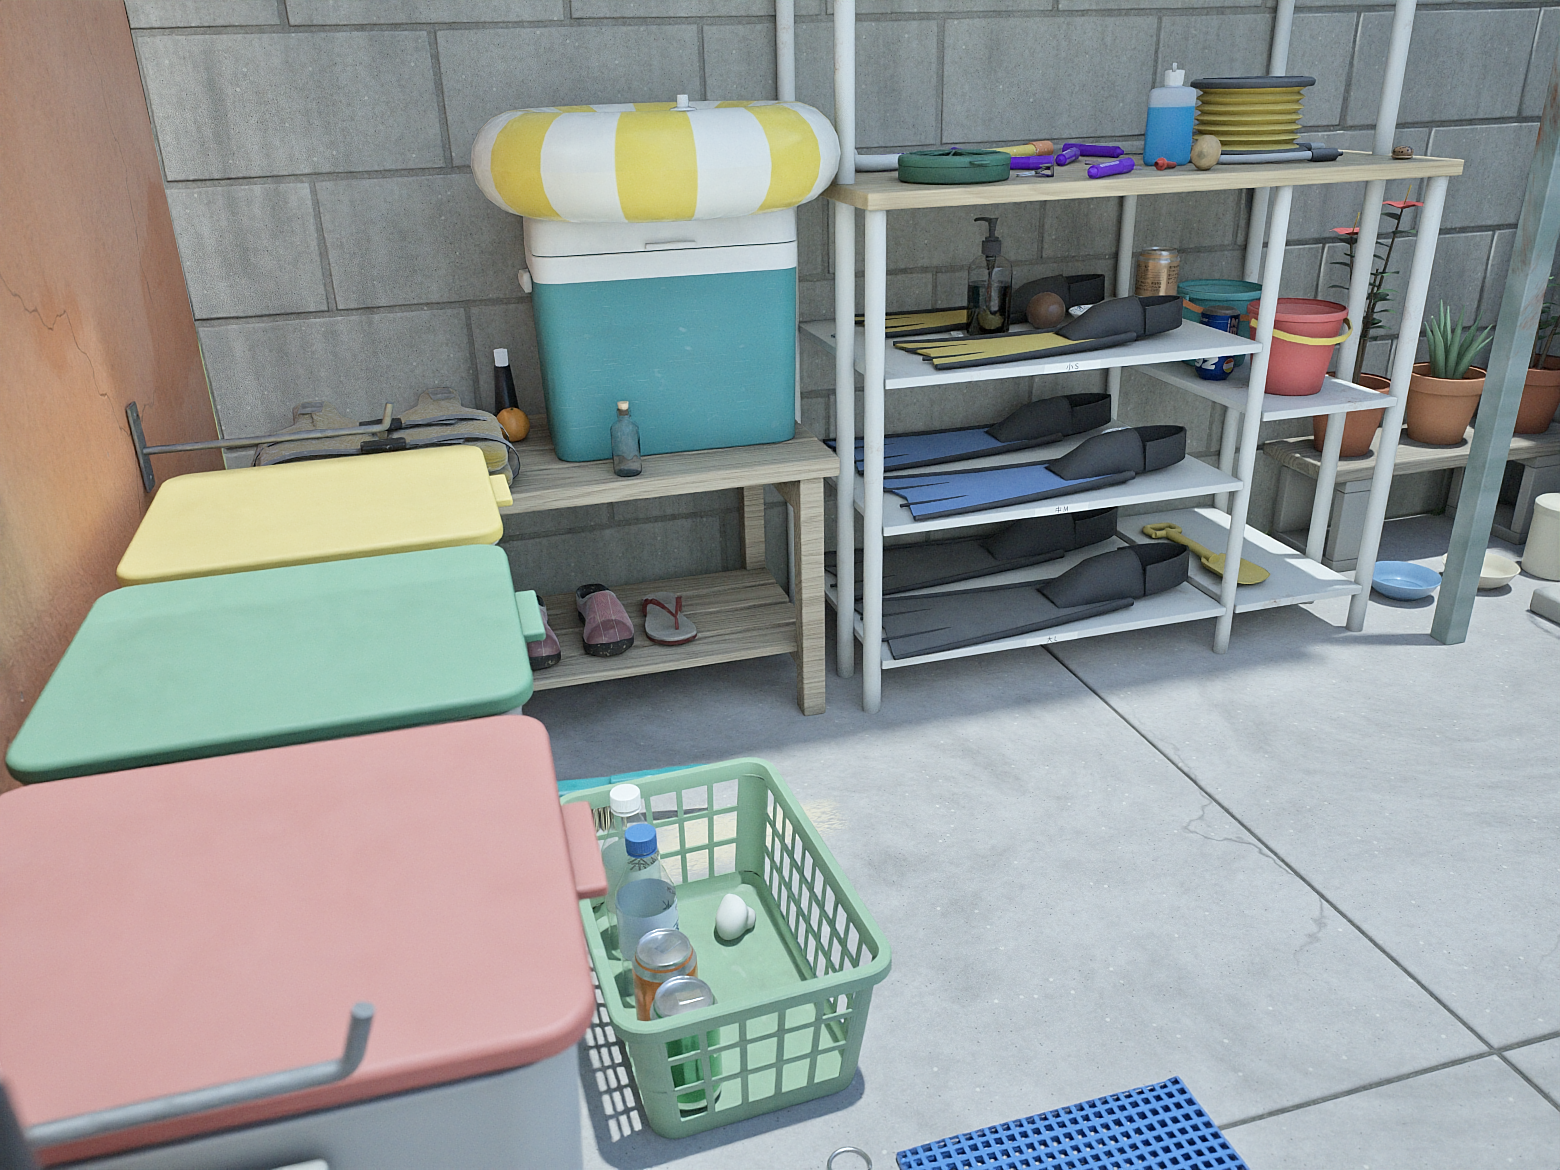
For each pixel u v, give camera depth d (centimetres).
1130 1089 116.5
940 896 145.7
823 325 201.3
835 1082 117.1
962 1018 127.1
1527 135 230.7
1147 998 129.1
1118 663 200.2
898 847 155.0
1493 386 186.8
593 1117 116.4
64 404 113.8
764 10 184.5
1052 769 171.0
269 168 174.3
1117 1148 110.7
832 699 191.5
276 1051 55.6
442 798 74.6
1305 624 211.8
